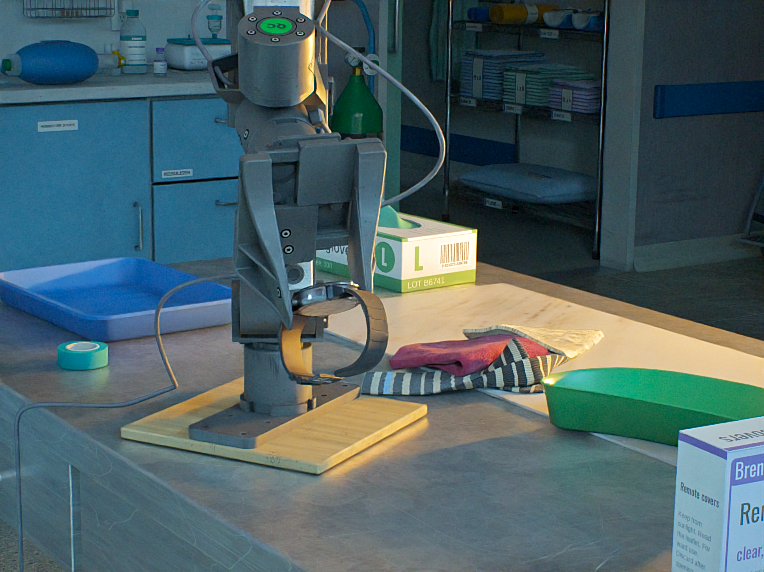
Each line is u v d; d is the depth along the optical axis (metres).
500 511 1.297
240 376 1.680
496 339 1.733
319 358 1.756
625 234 6.631
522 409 1.577
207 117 4.793
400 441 1.472
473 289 2.093
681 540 1.079
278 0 1.425
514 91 7.302
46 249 4.584
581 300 2.054
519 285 2.137
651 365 1.733
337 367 1.721
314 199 1.189
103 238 4.676
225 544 1.271
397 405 1.546
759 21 6.827
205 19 5.381
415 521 1.272
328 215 1.226
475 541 1.232
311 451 1.405
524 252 7.031
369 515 1.284
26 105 4.478
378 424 1.485
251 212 1.152
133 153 4.681
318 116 1.246
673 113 6.603
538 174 7.359
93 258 4.670
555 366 1.672
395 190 6.009
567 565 1.187
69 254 4.626
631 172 6.567
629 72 6.510
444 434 1.495
